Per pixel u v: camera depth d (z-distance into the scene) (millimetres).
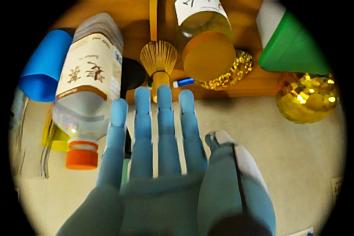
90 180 350
